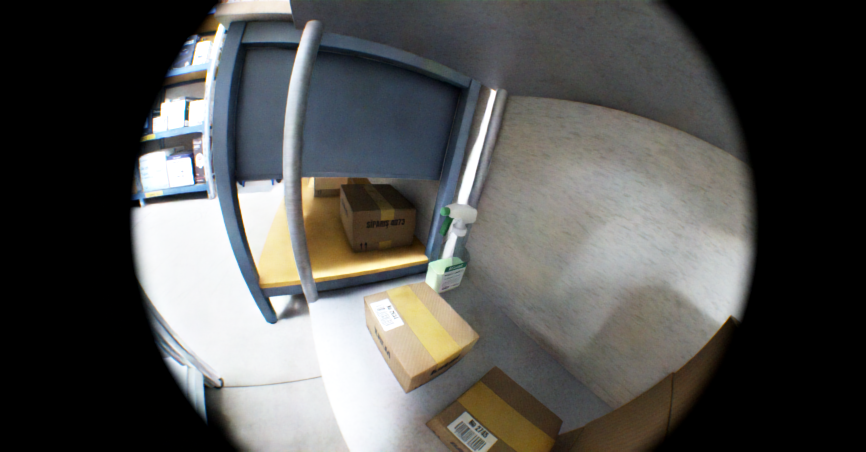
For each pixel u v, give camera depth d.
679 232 0.161
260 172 0.292
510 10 0.113
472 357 0.327
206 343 0.202
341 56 0.280
